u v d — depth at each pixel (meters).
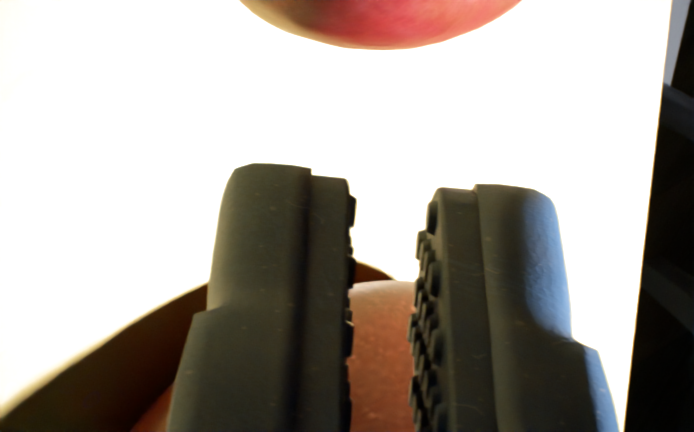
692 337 2.130
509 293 0.121
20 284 0.269
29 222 0.262
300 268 0.121
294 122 0.288
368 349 0.291
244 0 0.216
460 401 0.112
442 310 0.122
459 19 0.211
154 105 0.265
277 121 0.285
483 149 0.327
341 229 0.127
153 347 0.299
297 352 0.113
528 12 0.311
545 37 0.319
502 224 0.128
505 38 0.311
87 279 0.278
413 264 0.335
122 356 0.295
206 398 0.108
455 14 0.209
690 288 1.882
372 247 0.323
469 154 0.326
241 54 0.270
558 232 0.131
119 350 0.294
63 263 0.272
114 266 0.280
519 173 0.340
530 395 0.111
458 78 0.310
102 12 0.247
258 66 0.274
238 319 0.115
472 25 0.216
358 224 0.316
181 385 0.110
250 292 0.119
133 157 0.268
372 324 0.295
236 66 0.271
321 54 0.282
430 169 0.320
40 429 0.293
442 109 0.312
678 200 1.901
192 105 0.270
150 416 0.290
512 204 0.131
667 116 0.865
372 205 0.315
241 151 0.284
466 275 0.123
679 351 2.127
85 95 0.254
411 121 0.308
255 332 0.114
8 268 0.265
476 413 0.111
